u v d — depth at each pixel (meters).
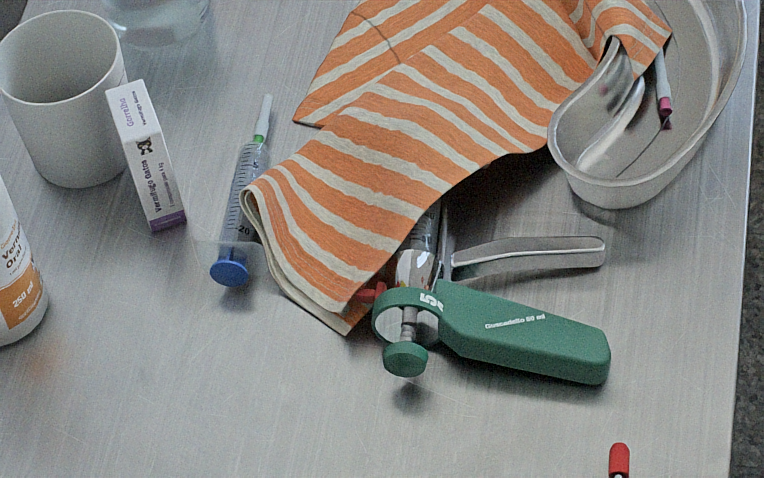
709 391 1.061
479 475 1.044
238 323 1.126
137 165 1.126
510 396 1.074
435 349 1.099
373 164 1.165
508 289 1.120
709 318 1.092
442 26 1.254
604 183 1.107
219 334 1.122
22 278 1.105
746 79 1.201
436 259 1.101
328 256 1.143
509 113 1.186
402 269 1.091
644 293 1.108
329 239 1.151
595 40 1.217
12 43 1.181
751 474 2.002
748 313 2.129
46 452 1.084
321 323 1.119
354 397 1.085
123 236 1.176
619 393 1.067
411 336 1.077
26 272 1.109
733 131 1.176
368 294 1.096
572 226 1.143
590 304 1.107
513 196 1.163
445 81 1.206
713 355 1.076
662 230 1.134
